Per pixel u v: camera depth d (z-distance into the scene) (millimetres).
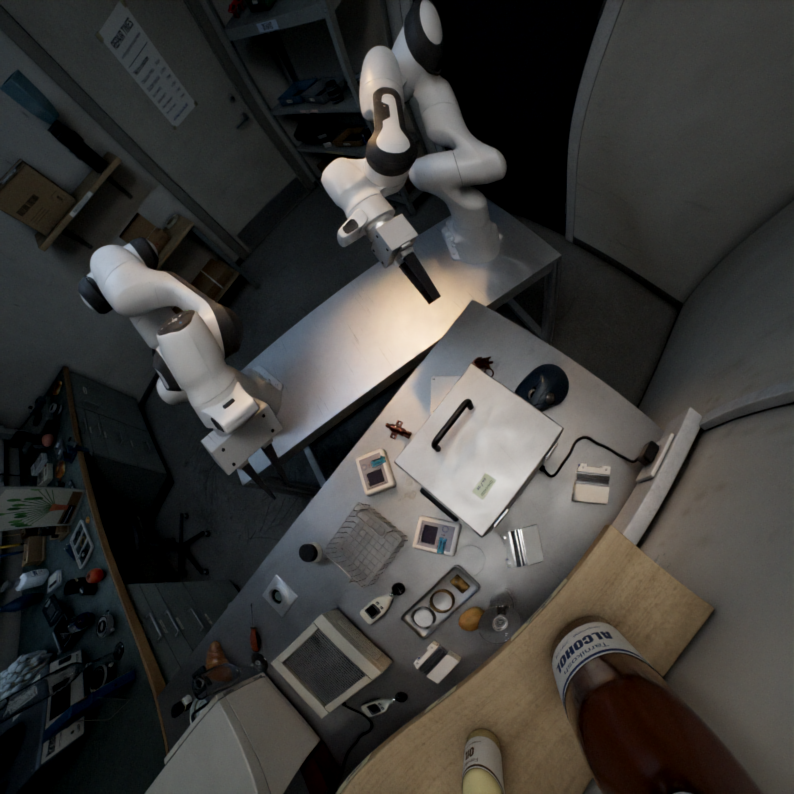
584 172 1169
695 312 941
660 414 800
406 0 1040
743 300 574
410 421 791
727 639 190
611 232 1366
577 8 819
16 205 1217
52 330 1647
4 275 1415
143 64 1363
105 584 1023
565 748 210
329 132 1901
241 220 2327
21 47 1193
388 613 682
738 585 205
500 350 767
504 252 999
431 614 651
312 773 560
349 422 1826
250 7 1268
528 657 245
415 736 249
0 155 1262
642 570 233
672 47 766
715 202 919
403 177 606
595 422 654
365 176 613
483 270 1005
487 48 997
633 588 231
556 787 206
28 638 1088
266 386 1055
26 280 1465
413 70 593
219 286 2197
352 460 810
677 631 208
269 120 1870
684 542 295
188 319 439
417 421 785
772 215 876
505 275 976
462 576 656
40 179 1222
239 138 1821
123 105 1379
